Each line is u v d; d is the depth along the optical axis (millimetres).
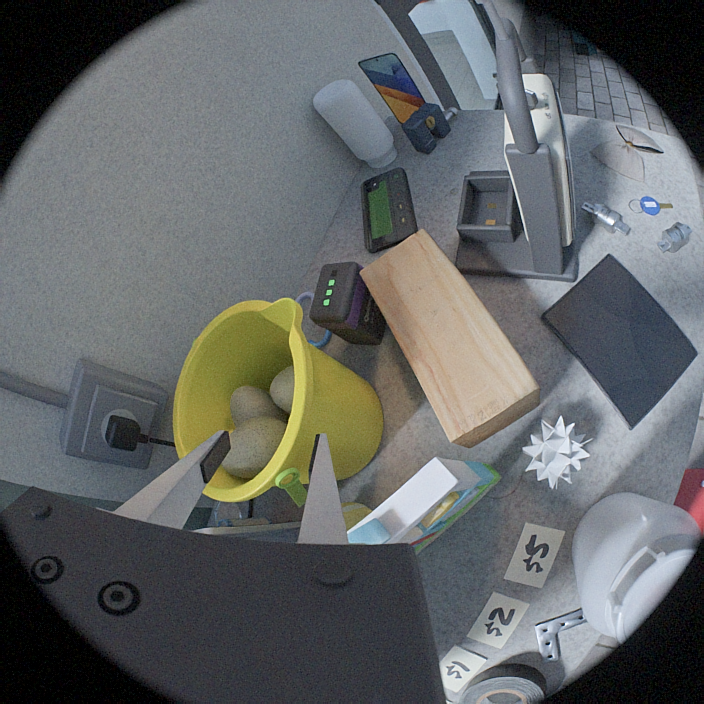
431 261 339
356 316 390
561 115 210
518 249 368
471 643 269
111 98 235
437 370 302
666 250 265
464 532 324
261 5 303
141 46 224
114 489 374
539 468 286
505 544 297
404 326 332
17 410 250
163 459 435
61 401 287
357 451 359
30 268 237
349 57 471
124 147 279
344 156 550
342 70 473
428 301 328
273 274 514
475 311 300
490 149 446
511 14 1041
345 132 470
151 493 93
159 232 356
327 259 544
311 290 541
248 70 352
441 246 443
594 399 295
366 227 506
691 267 251
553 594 249
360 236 523
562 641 218
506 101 160
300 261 548
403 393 412
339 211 567
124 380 335
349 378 363
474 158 456
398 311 341
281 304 301
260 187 447
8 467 238
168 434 435
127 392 338
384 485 388
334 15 402
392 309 345
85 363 302
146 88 262
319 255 556
